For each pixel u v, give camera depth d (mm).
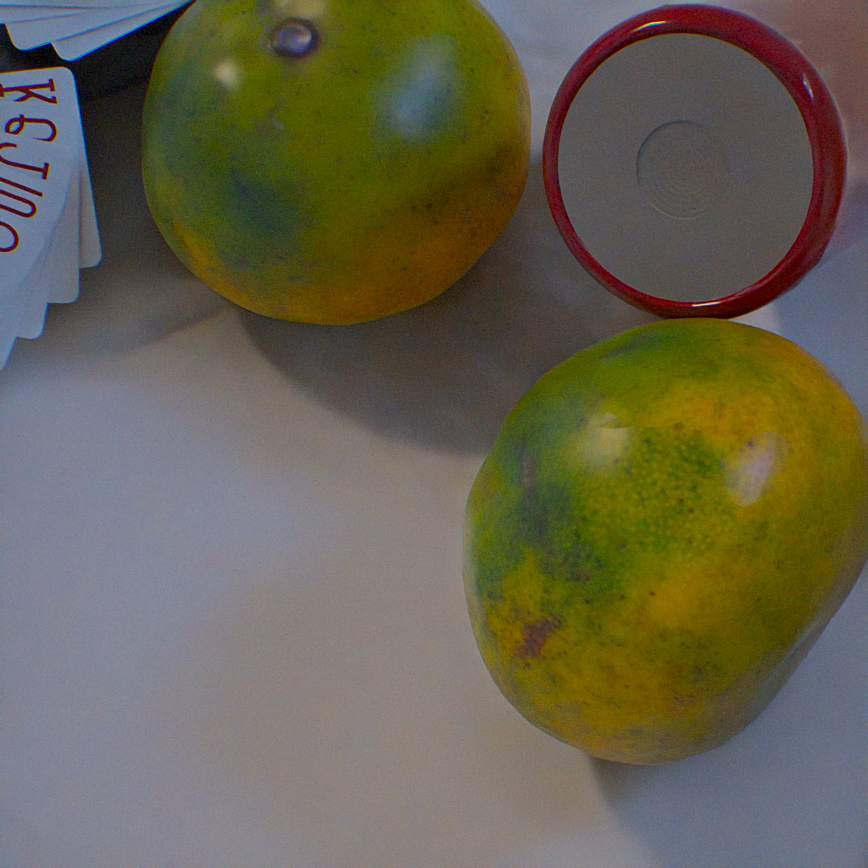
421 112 394
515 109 411
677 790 383
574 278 443
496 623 342
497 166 406
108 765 388
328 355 434
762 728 389
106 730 392
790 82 342
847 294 440
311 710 393
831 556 336
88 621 404
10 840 380
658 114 352
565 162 360
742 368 337
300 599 405
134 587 407
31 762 389
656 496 324
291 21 396
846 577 346
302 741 390
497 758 387
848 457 340
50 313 441
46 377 433
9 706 395
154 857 379
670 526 323
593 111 356
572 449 331
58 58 440
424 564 409
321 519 414
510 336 435
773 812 381
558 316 438
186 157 397
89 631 402
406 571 408
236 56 393
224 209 396
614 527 325
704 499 324
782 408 333
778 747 387
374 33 395
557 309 438
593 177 359
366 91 391
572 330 435
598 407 333
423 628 401
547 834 380
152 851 379
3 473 421
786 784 384
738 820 380
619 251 361
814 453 333
